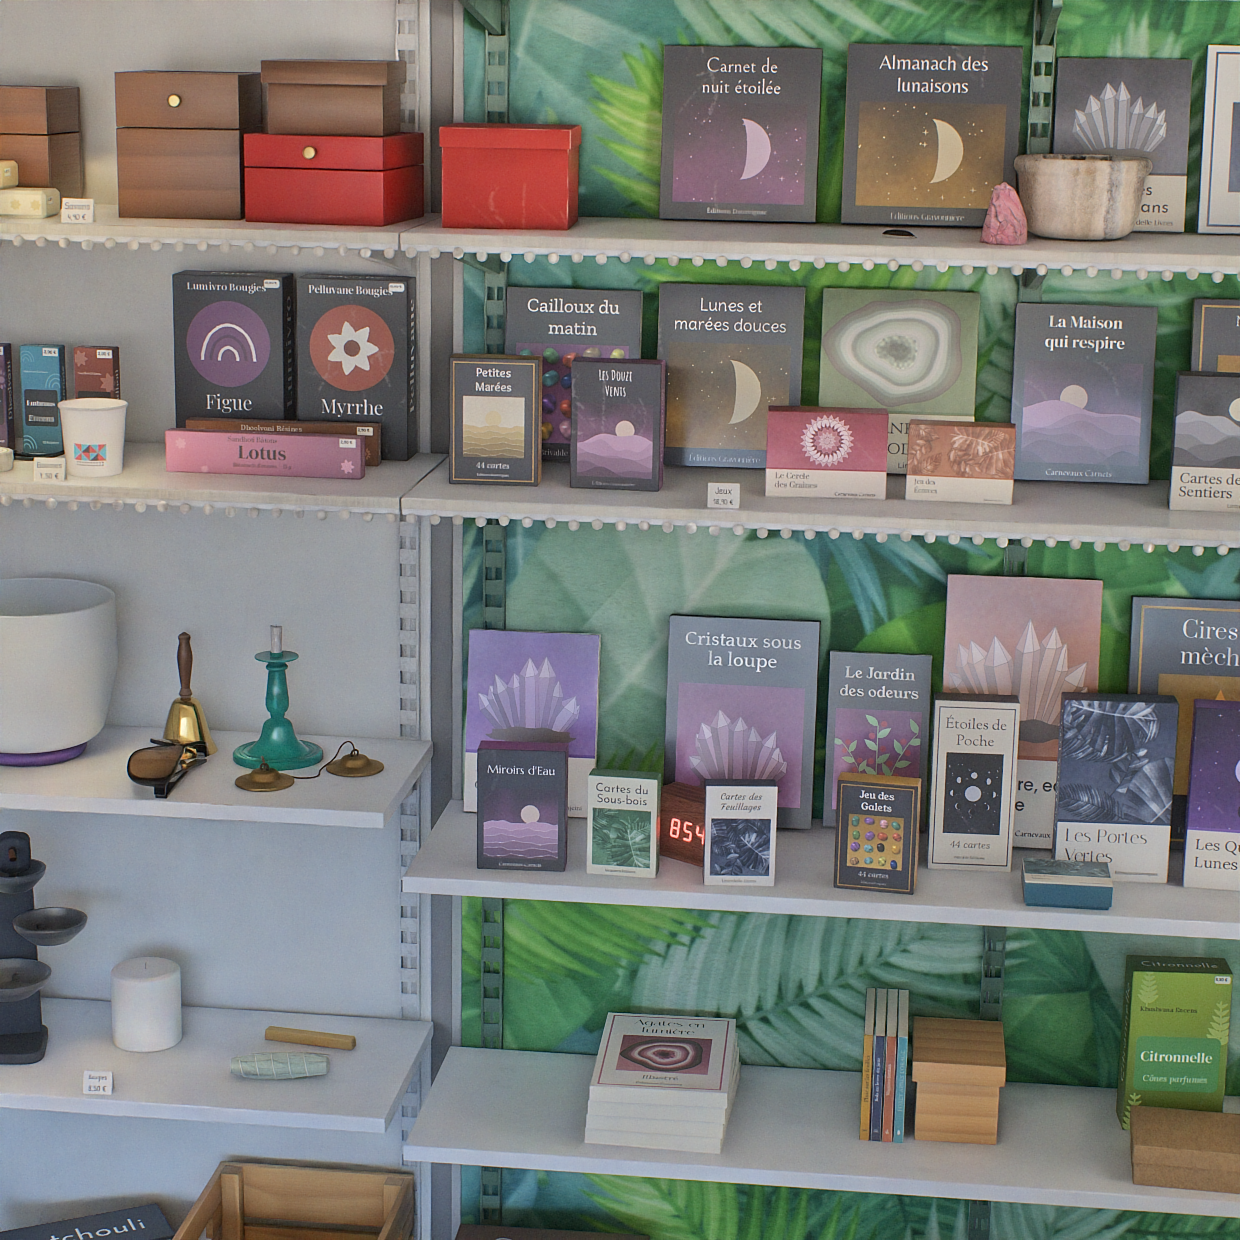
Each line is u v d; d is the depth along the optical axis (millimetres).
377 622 2886
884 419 2566
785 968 2924
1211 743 2612
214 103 2578
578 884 2629
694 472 2725
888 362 2715
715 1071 2746
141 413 2863
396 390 2747
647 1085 2707
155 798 2665
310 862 2964
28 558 2919
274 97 2558
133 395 2859
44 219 2573
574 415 2602
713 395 2742
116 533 2899
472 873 2657
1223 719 2604
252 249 2500
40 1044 2856
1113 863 2663
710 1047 2811
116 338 2846
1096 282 2702
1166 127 2627
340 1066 2845
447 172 2540
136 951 3018
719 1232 3011
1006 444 2555
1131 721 2625
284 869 2970
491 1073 2906
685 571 2829
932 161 2653
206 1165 3072
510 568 2853
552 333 2758
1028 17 2648
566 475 2693
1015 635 2754
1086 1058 2906
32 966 2842
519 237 2473
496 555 2839
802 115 2670
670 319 2742
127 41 2767
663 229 2584
